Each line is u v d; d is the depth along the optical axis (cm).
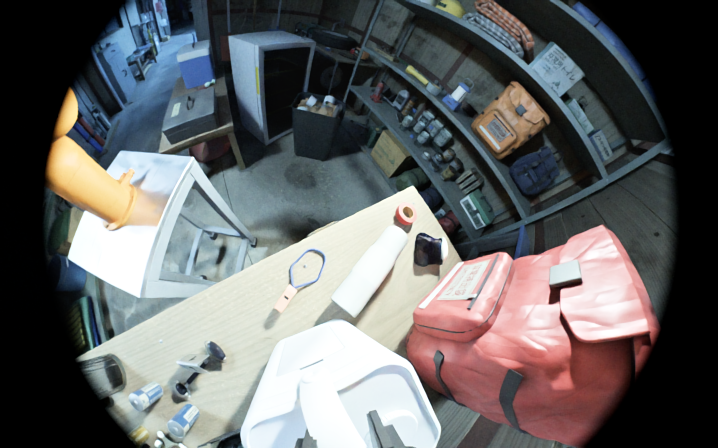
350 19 124.0
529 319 11.9
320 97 107.0
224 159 107.6
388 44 116.2
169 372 10.8
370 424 5.1
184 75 58.9
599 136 24.4
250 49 57.3
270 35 66.6
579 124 28.8
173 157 24.8
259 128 111.8
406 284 35.7
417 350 23.8
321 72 146.9
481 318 16.3
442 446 14.0
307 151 128.6
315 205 122.3
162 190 21.6
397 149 124.9
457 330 17.7
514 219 96.8
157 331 13.0
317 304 27.7
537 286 15.0
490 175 109.1
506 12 27.6
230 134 79.0
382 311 31.3
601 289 5.7
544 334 9.0
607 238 7.9
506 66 53.9
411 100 122.0
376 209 41.3
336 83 174.2
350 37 128.5
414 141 120.4
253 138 125.6
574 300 8.0
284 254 29.3
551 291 12.5
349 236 35.7
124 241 14.0
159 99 94.8
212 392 13.1
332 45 120.4
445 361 17.2
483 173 113.4
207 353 15.7
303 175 129.1
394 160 132.8
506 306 17.1
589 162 34.2
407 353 26.2
